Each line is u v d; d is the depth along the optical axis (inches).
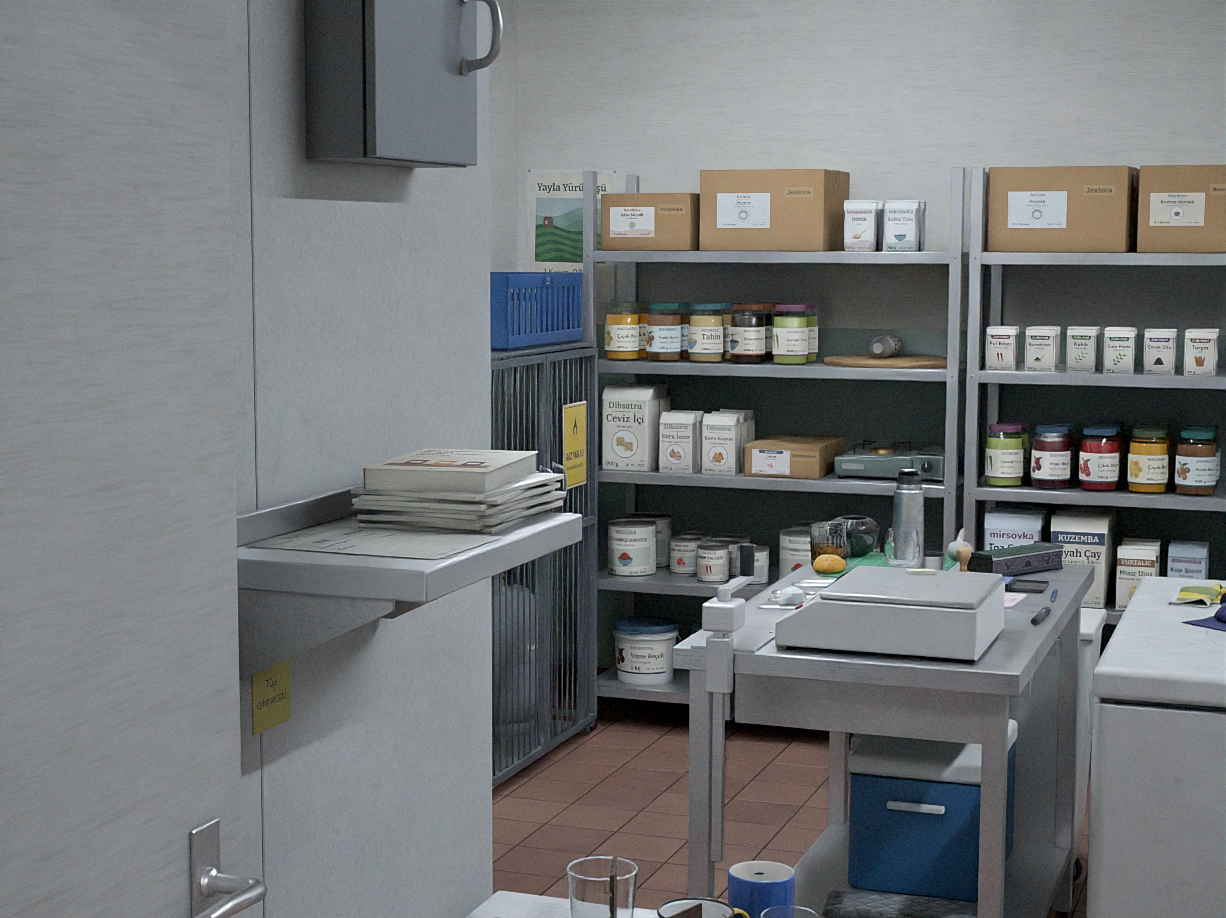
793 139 248.81
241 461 74.90
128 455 59.09
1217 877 130.20
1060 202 222.01
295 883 80.38
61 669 56.33
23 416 54.18
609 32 255.78
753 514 255.93
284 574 70.87
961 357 244.35
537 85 260.03
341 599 70.73
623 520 249.93
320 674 81.68
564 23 257.80
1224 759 129.24
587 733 246.34
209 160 62.71
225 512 64.54
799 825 207.67
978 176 223.84
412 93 80.50
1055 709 178.97
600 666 265.74
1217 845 129.98
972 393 226.70
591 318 242.02
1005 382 225.33
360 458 84.31
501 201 257.76
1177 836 130.83
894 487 231.14
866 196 246.34
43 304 54.82
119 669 59.11
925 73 242.18
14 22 53.09
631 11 254.44
